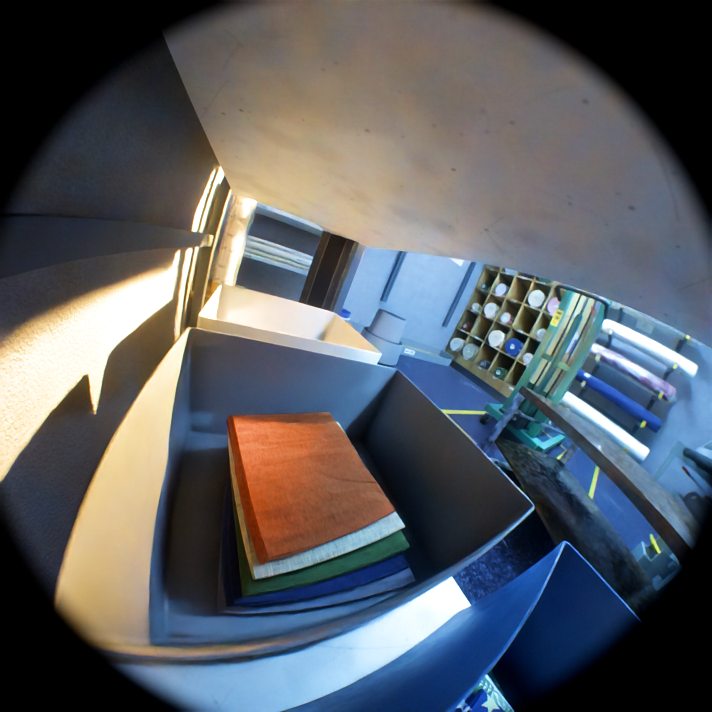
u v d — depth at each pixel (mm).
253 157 279
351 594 235
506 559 504
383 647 184
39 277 97
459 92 80
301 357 432
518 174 130
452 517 330
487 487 296
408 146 162
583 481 1173
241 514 224
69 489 153
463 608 254
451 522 328
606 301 778
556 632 121
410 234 461
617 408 1894
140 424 166
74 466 173
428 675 86
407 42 54
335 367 473
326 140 193
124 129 121
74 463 174
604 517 562
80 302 175
